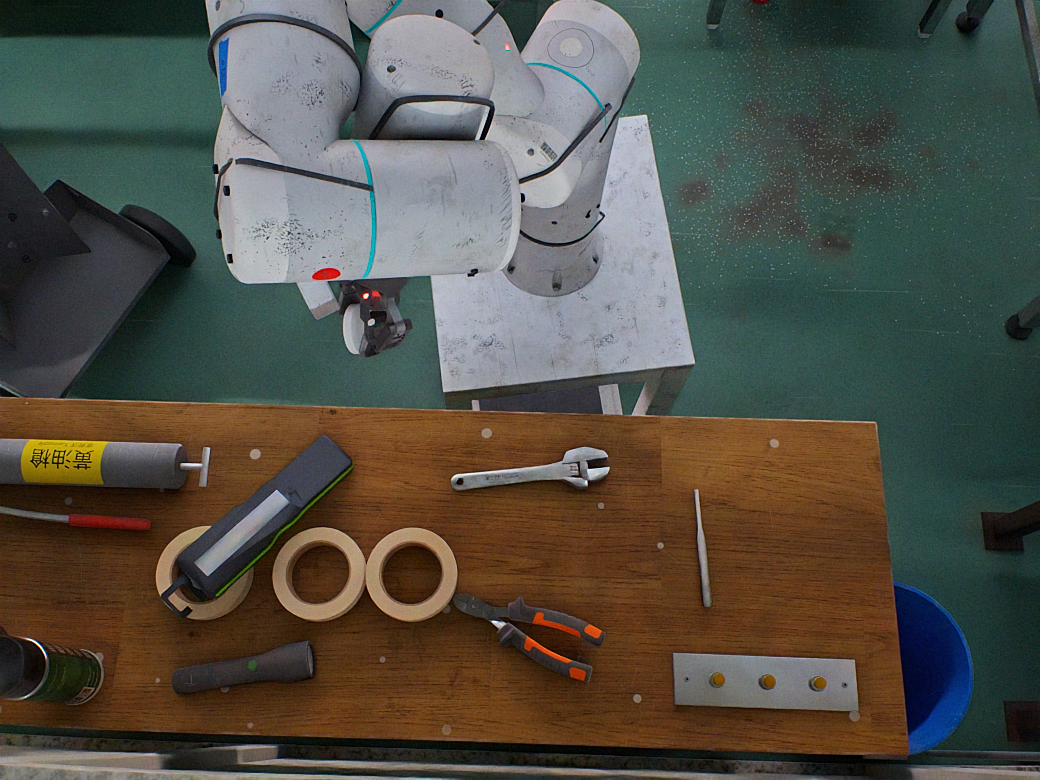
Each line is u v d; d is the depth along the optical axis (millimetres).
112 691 1153
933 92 2376
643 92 2380
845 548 1205
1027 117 2352
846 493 1228
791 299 2195
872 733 1134
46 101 2379
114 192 2294
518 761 1820
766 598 1186
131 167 2316
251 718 1143
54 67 2412
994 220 2259
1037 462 2067
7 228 1952
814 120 2350
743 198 2281
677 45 2424
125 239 2111
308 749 1829
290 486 1191
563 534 1212
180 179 2305
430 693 1151
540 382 1323
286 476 1198
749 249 2237
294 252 646
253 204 624
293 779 751
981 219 2260
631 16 2454
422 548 1207
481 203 685
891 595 1186
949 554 2004
